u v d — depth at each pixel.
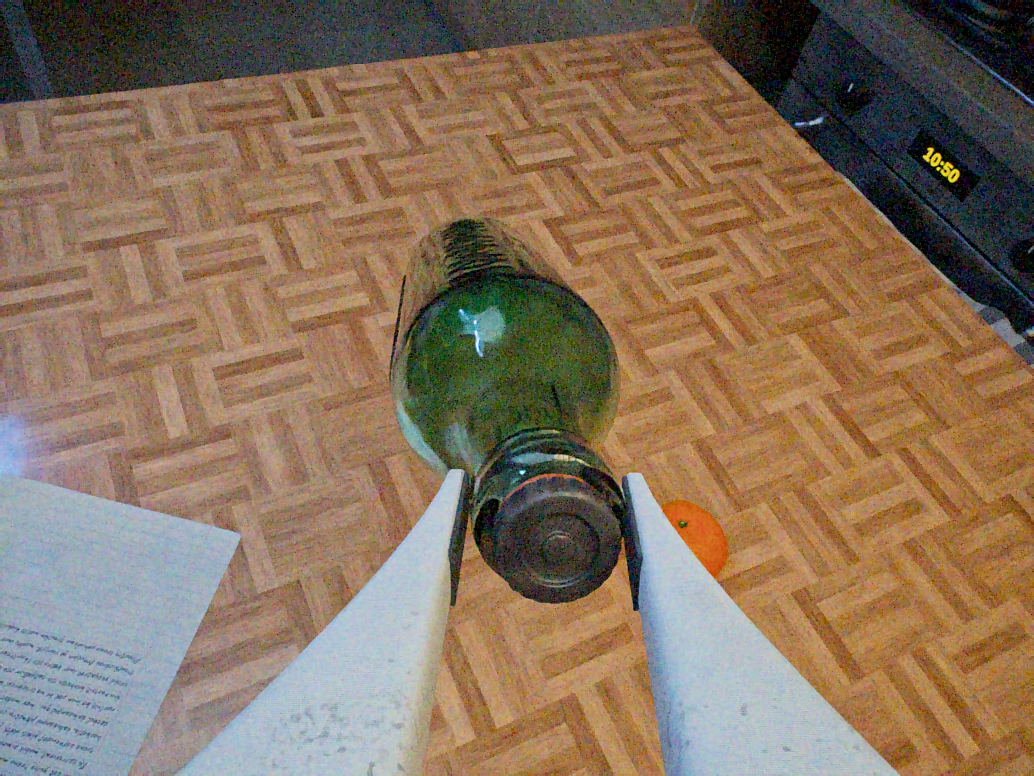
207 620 0.573
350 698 0.119
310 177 0.873
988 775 0.589
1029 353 0.980
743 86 1.118
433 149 0.933
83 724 0.522
